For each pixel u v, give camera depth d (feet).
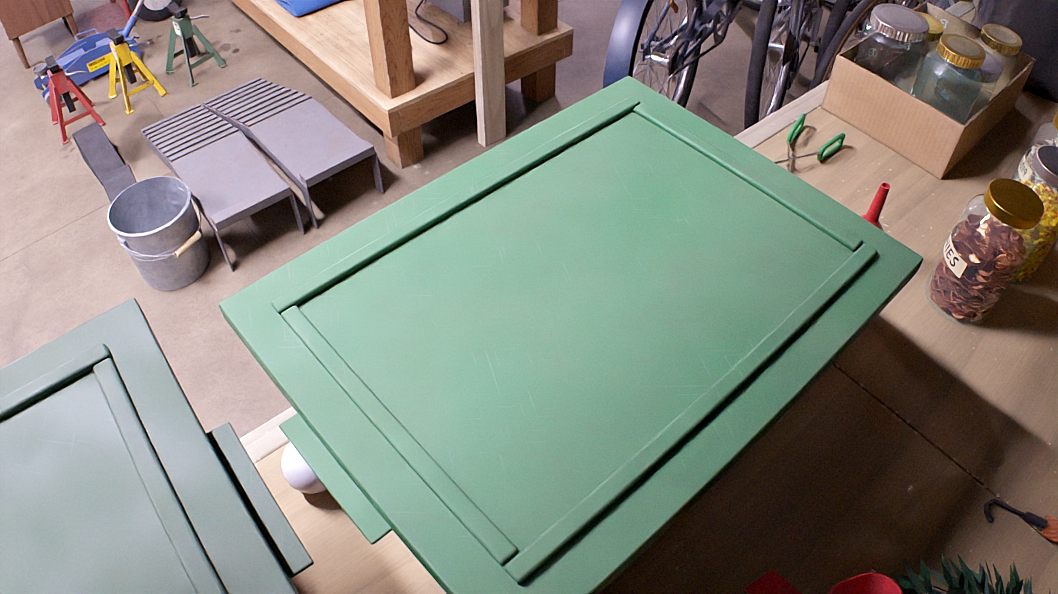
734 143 2.388
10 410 1.483
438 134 8.193
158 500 1.360
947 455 2.463
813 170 3.460
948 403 2.602
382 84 7.115
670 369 1.807
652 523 1.546
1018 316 2.878
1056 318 2.871
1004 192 2.525
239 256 6.967
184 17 8.531
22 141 8.224
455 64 7.536
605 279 1.996
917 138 3.428
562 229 2.117
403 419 1.708
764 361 1.803
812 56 9.441
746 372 1.778
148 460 1.416
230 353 6.221
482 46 7.128
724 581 2.187
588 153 2.341
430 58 7.611
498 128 8.002
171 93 8.787
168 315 6.482
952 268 2.729
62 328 6.357
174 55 8.992
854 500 2.357
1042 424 2.530
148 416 1.506
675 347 1.850
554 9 7.846
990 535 2.251
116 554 1.301
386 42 6.678
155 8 9.832
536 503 1.576
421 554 1.497
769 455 2.475
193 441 1.471
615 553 1.502
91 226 7.236
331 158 6.949
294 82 8.886
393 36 6.689
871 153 3.561
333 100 8.626
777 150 3.552
